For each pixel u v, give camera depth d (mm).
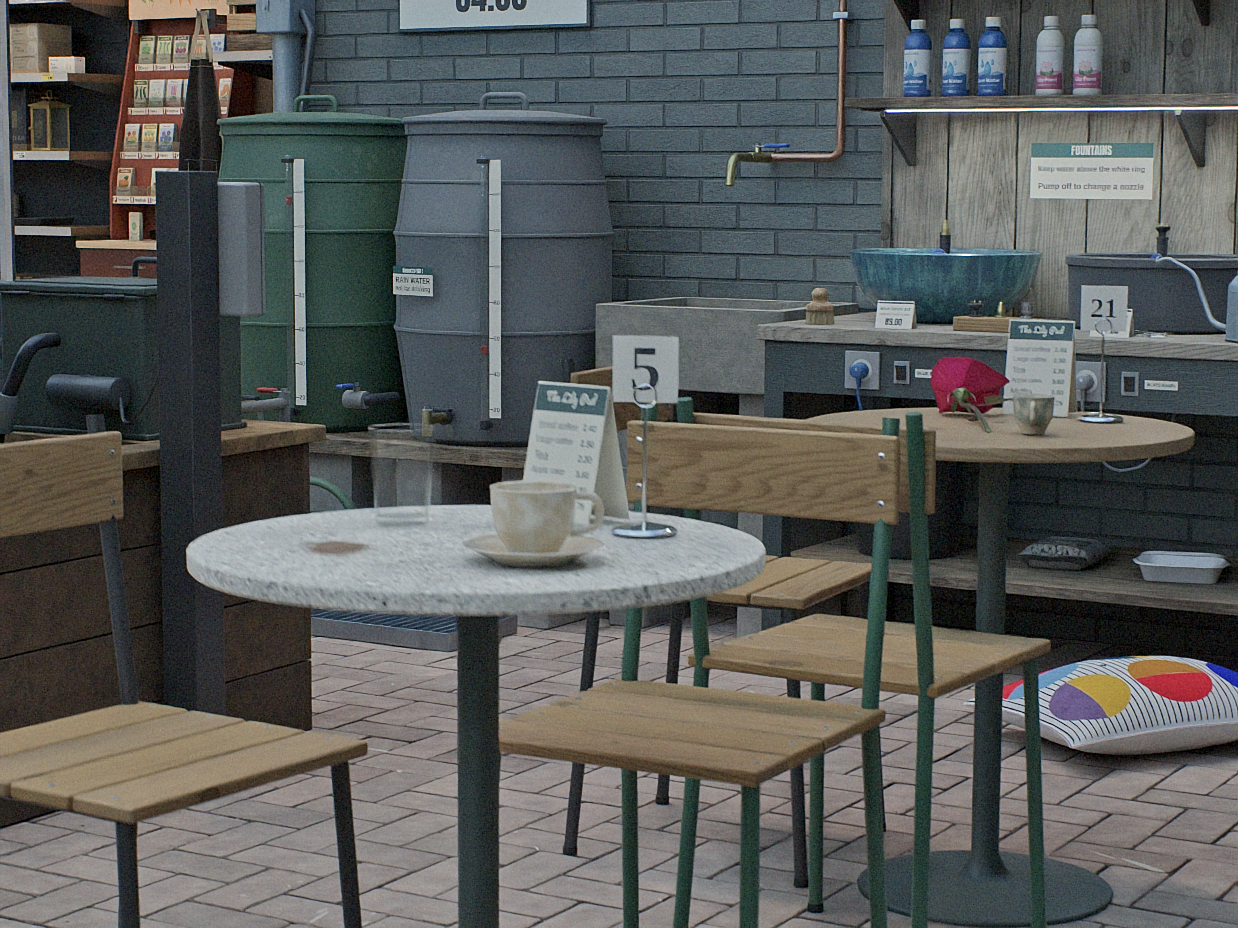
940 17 5926
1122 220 5746
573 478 2684
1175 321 5268
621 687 3156
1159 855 4070
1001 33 5728
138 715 2979
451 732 4937
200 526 4418
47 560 4243
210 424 4424
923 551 3141
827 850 4089
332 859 4022
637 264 6452
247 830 4196
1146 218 5716
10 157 7844
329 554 2472
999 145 5882
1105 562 5607
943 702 5239
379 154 6376
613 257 6488
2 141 7324
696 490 3158
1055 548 5496
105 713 2989
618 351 2599
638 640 3201
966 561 5611
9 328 4722
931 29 5941
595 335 6145
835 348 5469
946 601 6099
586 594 2286
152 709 3013
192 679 4444
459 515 2760
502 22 6573
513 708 5166
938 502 5608
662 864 4003
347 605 2283
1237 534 5705
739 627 5924
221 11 10916
